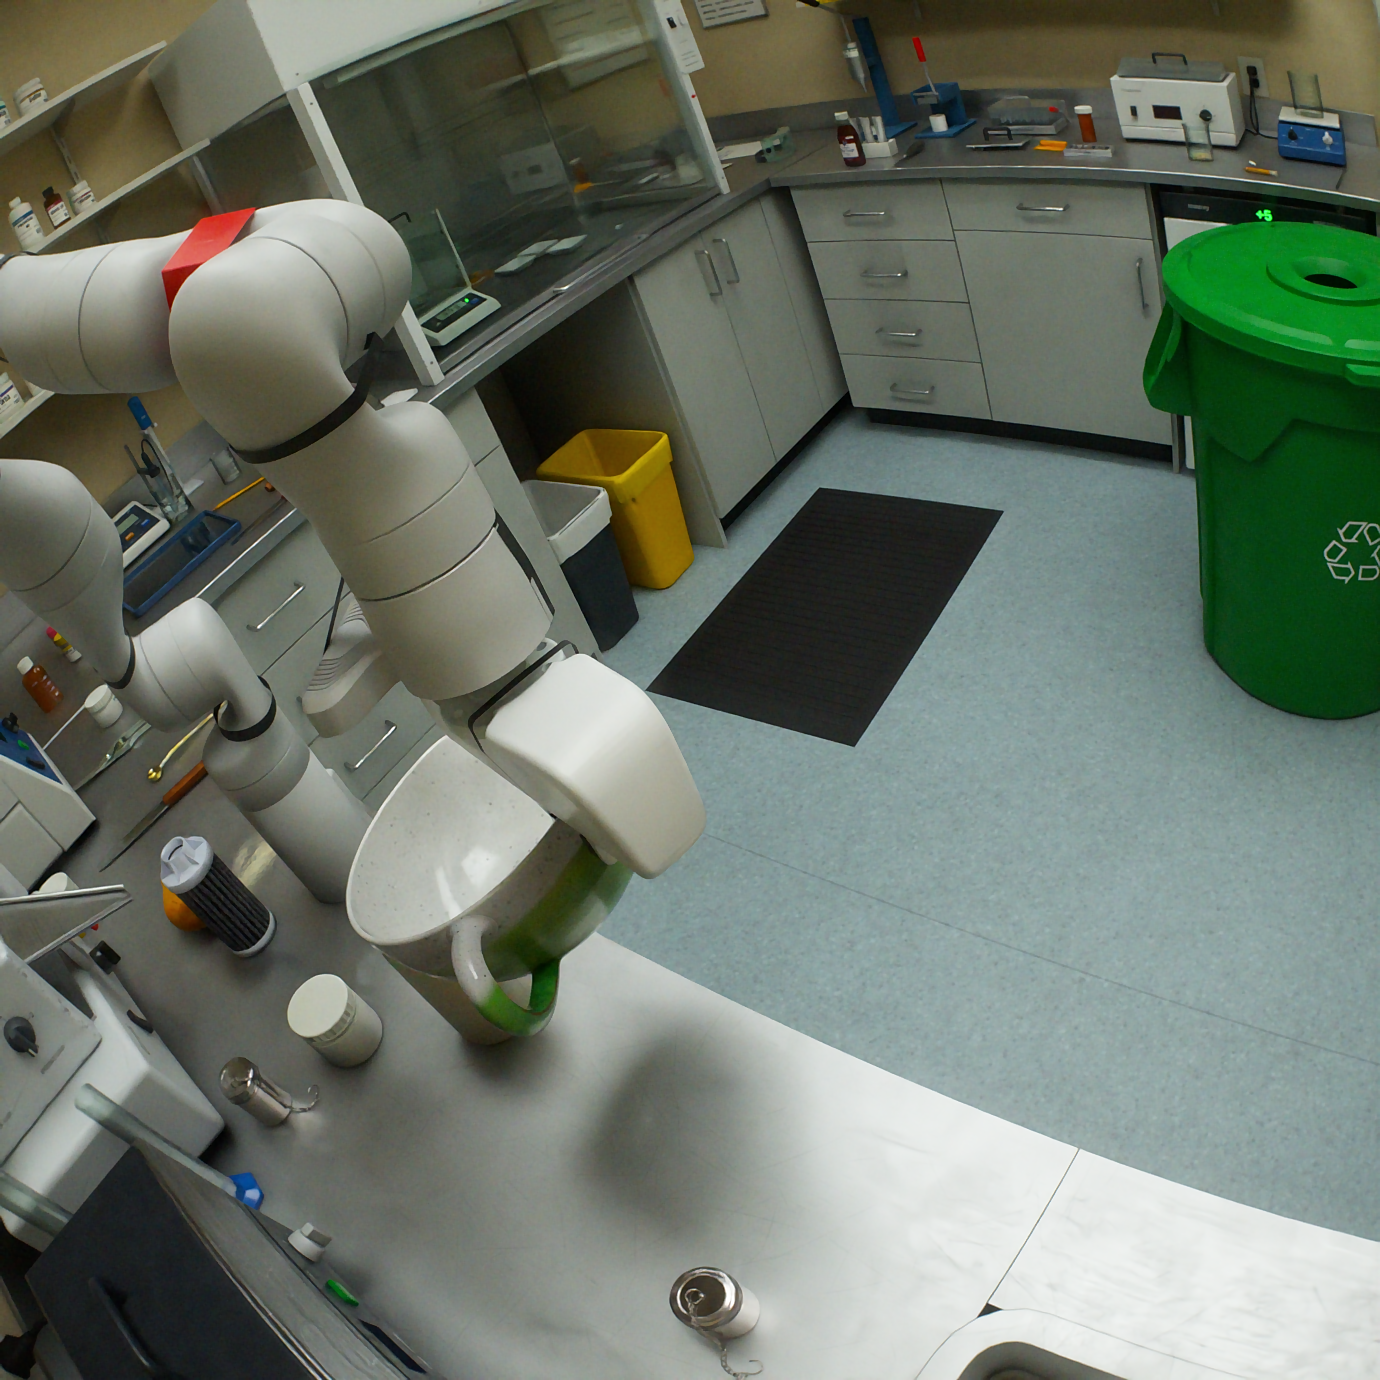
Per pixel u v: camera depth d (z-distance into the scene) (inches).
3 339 13.35
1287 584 60.83
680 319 95.24
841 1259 21.03
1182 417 93.10
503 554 15.49
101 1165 24.48
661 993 28.95
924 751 79.63
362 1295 23.30
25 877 42.47
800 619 96.38
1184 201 72.30
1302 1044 49.63
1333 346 46.01
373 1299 23.13
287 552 68.98
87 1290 16.55
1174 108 73.73
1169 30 75.79
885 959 66.66
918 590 94.00
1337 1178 41.88
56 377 13.45
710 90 118.94
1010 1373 22.72
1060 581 89.08
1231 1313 15.97
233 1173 27.65
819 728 85.03
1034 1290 18.65
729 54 112.51
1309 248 55.31
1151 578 85.26
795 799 80.40
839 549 102.77
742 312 102.21
